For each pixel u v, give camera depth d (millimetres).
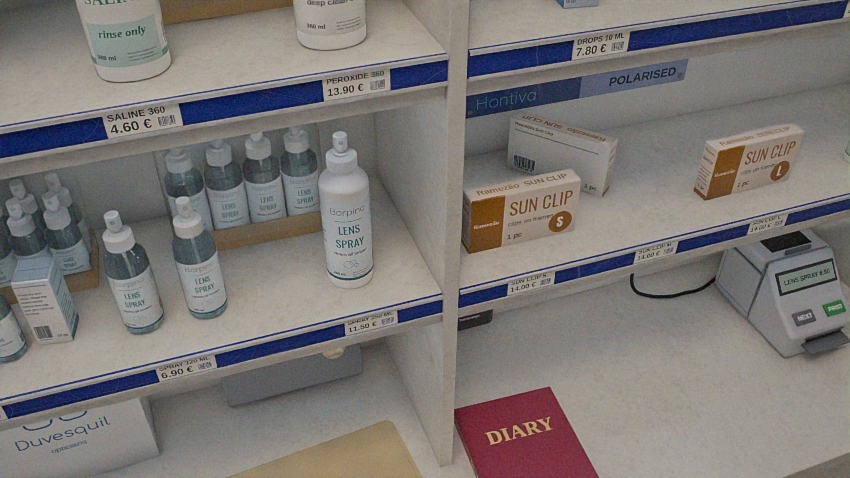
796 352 1179
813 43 1138
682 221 933
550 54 691
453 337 881
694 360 1184
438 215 787
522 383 1150
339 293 834
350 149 763
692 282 1324
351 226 784
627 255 898
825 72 1184
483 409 1087
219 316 807
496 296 864
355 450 1055
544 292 895
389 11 727
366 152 988
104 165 876
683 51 747
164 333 787
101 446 995
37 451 957
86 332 788
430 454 1052
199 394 1133
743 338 1220
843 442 1062
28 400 729
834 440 1065
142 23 592
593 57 706
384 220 935
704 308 1274
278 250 891
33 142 580
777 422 1091
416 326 856
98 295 831
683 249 928
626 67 735
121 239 718
